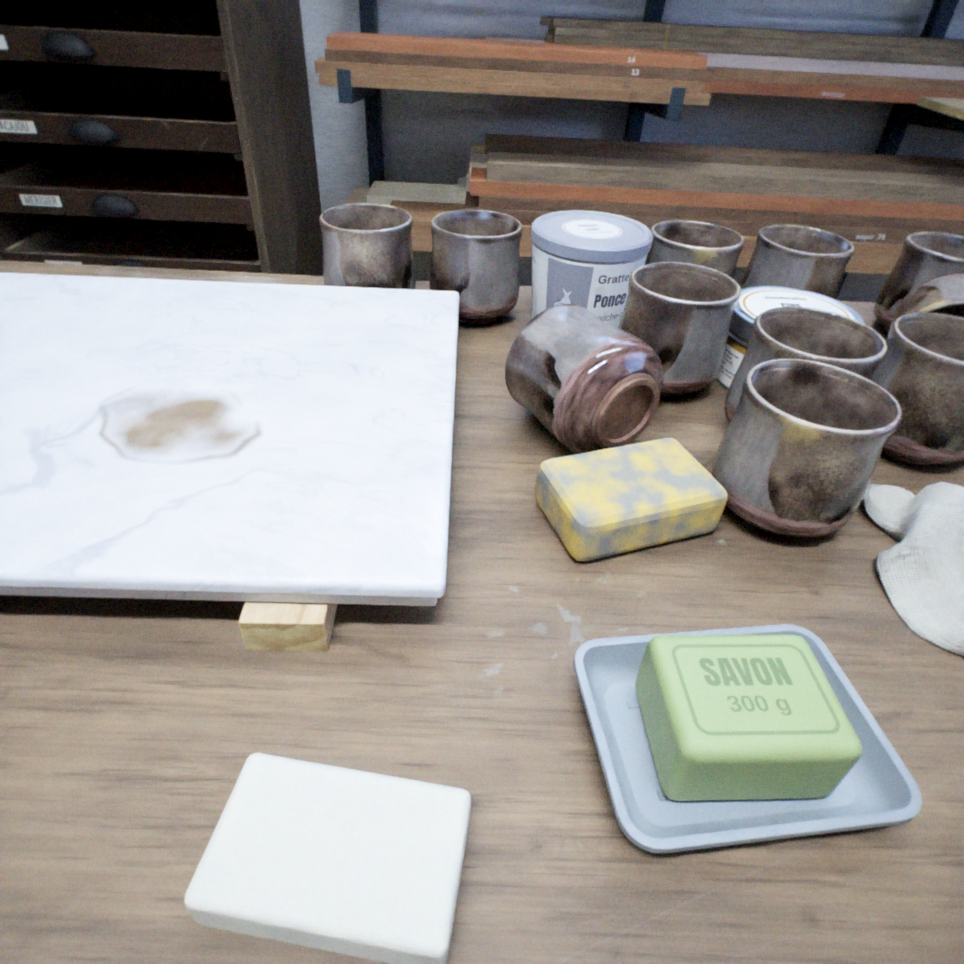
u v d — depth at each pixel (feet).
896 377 1.426
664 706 0.849
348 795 0.790
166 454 1.202
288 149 5.255
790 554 1.264
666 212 5.148
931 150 6.053
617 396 1.317
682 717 0.817
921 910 0.784
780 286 1.827
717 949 0.743
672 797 0.845
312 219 6.109
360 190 6.026
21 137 4.368
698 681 0.857
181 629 1.060
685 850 0.776
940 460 1.444
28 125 4.321
